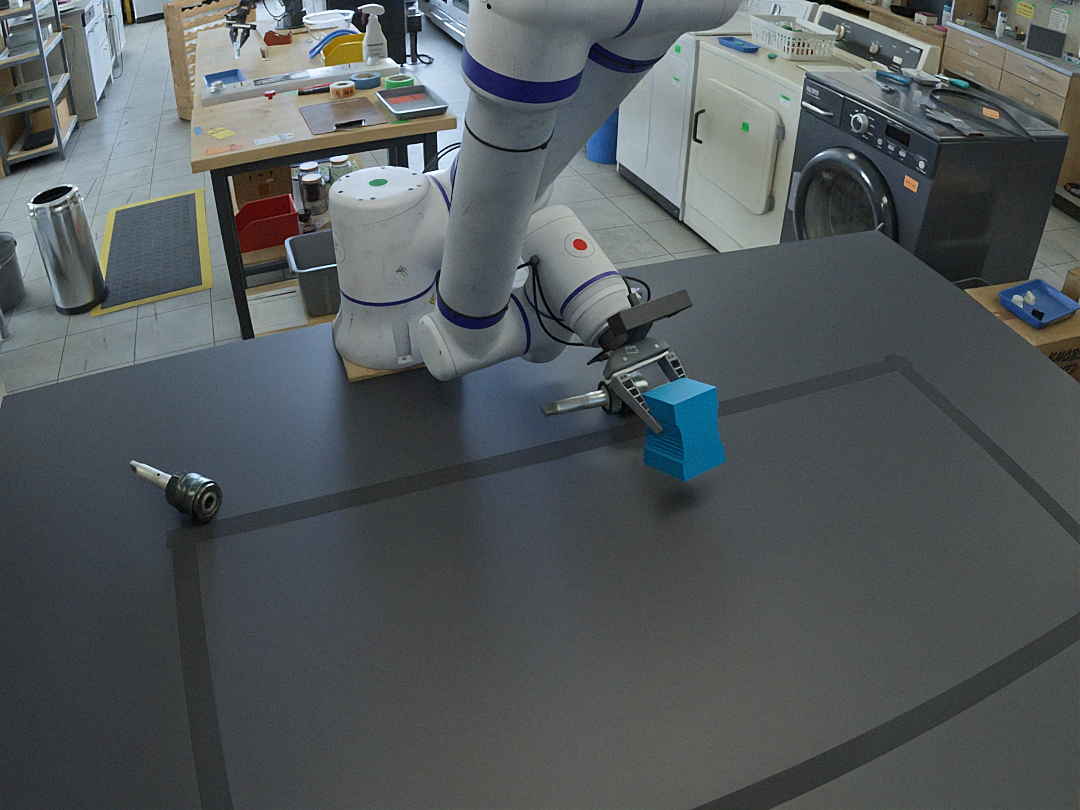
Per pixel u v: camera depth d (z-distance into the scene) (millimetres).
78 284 3114
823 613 944
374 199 1164
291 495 1092
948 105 2472
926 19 5009
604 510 1084
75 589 933
